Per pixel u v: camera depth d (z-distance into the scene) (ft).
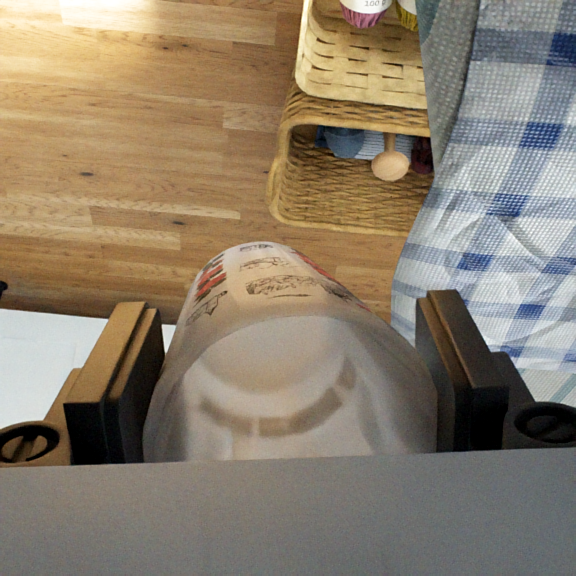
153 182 5.281
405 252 0.883
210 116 4.722
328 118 3.807
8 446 0.327
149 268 6.188
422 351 0.442
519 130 0.706
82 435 0.348
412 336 1.072
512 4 0.589
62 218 5.678
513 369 0.411
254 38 4.196
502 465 0.216
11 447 0.326
